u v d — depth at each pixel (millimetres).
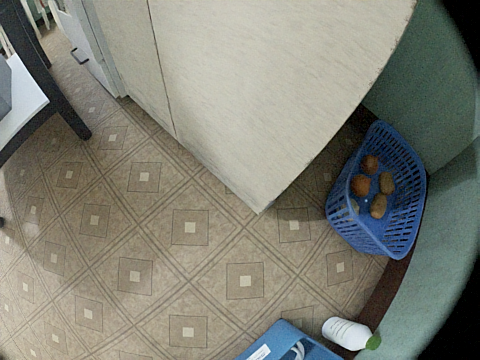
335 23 89
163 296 424
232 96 230
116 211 522
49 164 590
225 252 477
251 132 251
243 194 419
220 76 220
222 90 236
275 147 233
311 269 446
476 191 150
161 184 560
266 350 291
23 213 502
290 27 117
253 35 146
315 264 451
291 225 504
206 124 332
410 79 358
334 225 472
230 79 211
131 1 224
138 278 442
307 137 181
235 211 525
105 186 556
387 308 279
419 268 267
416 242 345
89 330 358
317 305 398
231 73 202
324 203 529
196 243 488
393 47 69
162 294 426
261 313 401
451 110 263
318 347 319
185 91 307
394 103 458
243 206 531
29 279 401
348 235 437
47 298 384
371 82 97
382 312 285
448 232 222
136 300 415
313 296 411
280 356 241
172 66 282
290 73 148
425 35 223
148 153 606
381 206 460
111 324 377
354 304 382
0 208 501
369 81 98
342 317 369
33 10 1202
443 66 222
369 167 522
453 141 295
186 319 397
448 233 220
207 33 182
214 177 570
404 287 277
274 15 118
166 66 295
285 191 549
